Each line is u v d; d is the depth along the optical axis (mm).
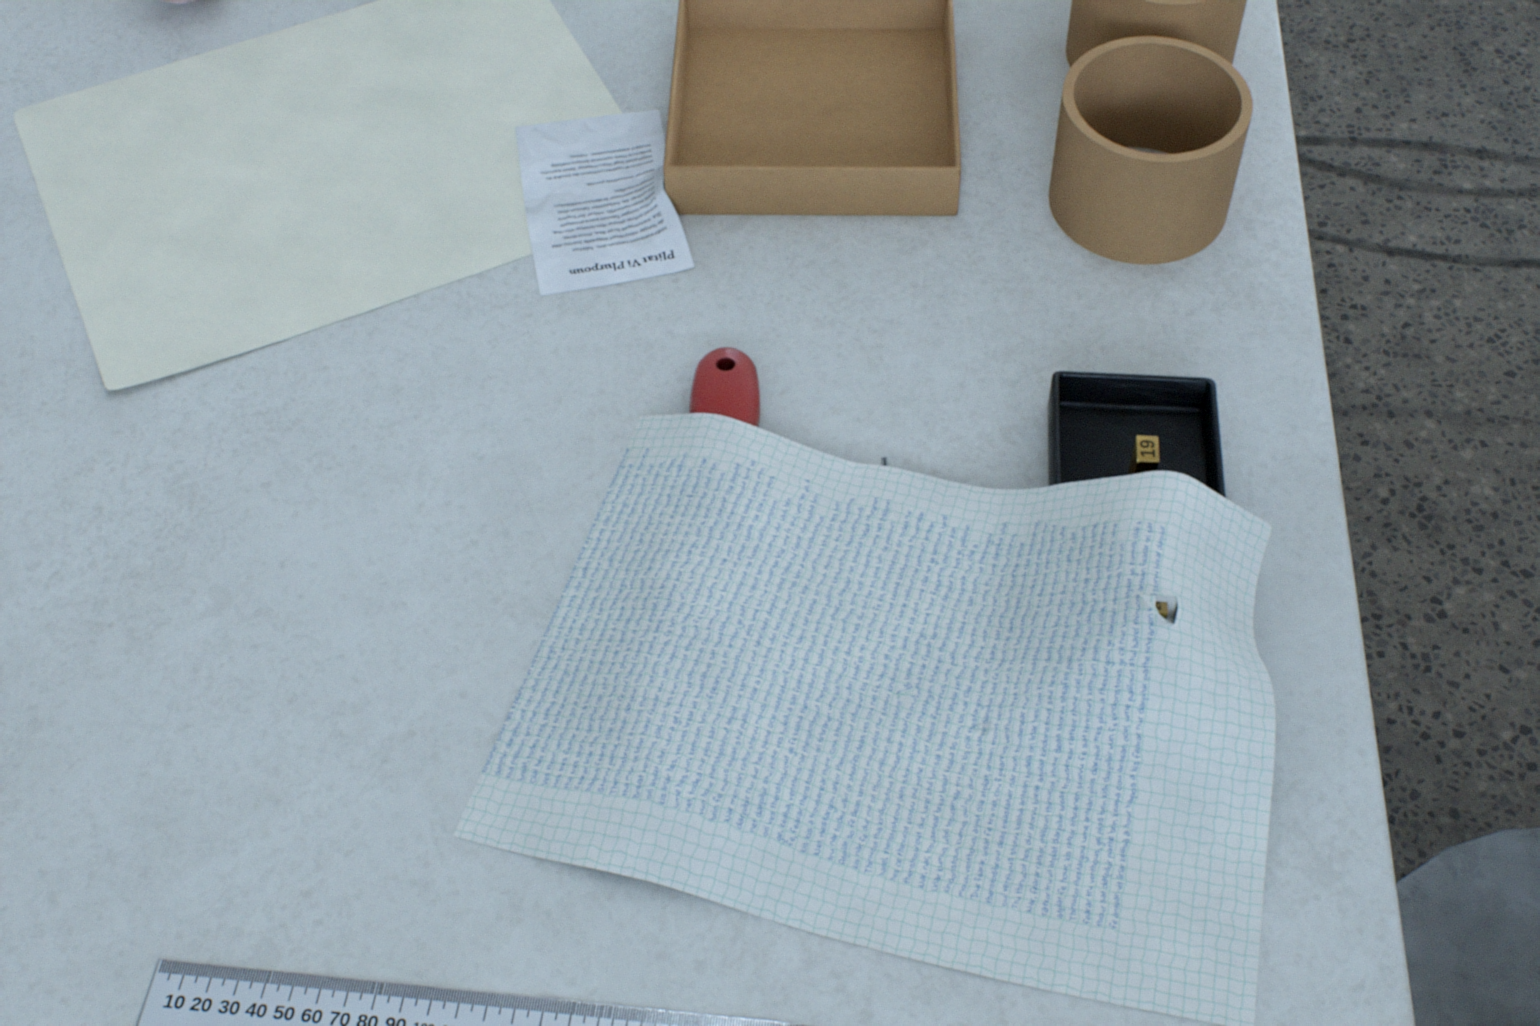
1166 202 819
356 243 867
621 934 654
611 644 716
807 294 843
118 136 915
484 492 776
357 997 640
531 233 868
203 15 973
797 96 921
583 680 710
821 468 773
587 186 887
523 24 963
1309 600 736
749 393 789
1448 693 1607
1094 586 701
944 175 851
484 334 831
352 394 810
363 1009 637
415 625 735
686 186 860
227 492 778
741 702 690
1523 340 1856
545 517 767
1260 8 962
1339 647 722
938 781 688
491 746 701
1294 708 706
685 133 906
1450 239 1944
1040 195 880
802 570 736
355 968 648
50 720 711
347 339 830
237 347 826
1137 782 678
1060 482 747
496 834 678
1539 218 1961
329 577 750
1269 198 876
